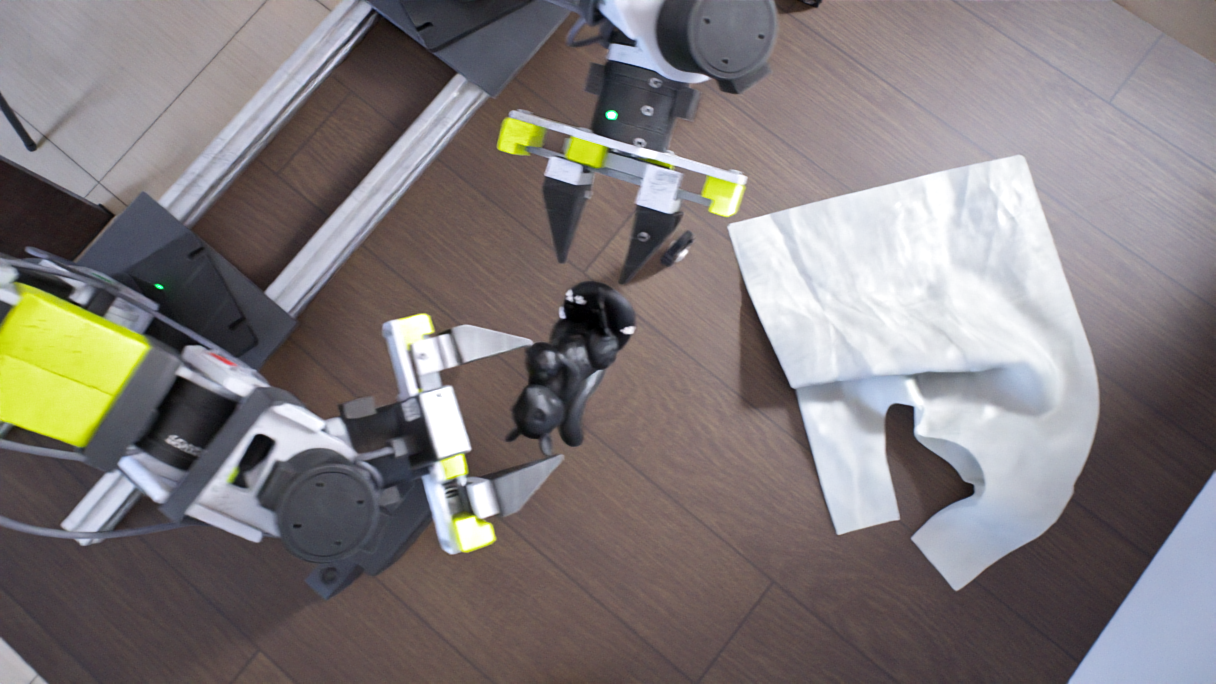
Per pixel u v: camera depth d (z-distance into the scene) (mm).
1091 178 810
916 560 753
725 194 546
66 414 461
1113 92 825
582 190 587
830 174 820
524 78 850
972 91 830
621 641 750
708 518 766
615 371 793
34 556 782
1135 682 670
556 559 765
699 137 832
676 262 810
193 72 1806
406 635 758
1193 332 781
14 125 1689
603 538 767
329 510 468
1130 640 704
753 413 782
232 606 768
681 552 762
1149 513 754
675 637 749
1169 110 820
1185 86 823
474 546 562
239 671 757
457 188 831
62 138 1789
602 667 747
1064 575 747
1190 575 698
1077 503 757
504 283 813
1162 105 821
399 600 763
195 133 1780
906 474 767
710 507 768
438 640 756
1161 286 789
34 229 1579
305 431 504
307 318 813
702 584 756
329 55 831
